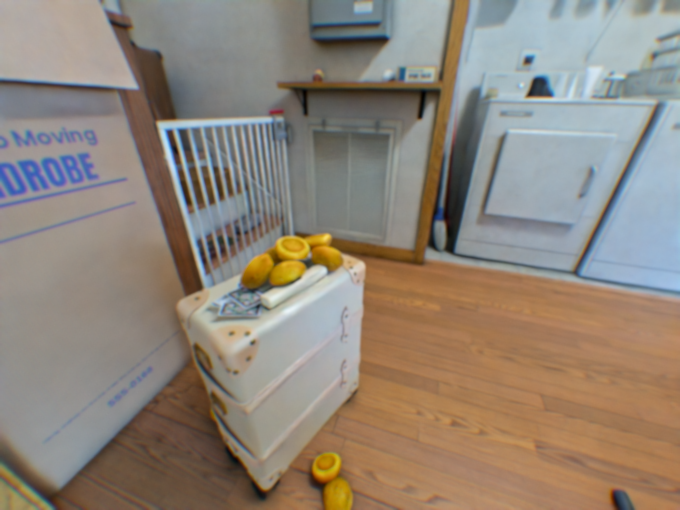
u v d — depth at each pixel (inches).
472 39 72.46
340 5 45.32
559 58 69.17
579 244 60.94
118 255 28.12
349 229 68.44
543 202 57.78
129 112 28.87
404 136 55.17
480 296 55.91
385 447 30.54
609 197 55.44
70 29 20.43
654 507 26.41
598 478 28.41
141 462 28.71
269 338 18.51
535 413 34.40
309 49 53.17
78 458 27.62
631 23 62.99
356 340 29.71
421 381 38.07
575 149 52.14
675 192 50.78
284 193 69.49
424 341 44.67
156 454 29.40
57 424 25.39
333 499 25.33
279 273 19.69
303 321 20.95
